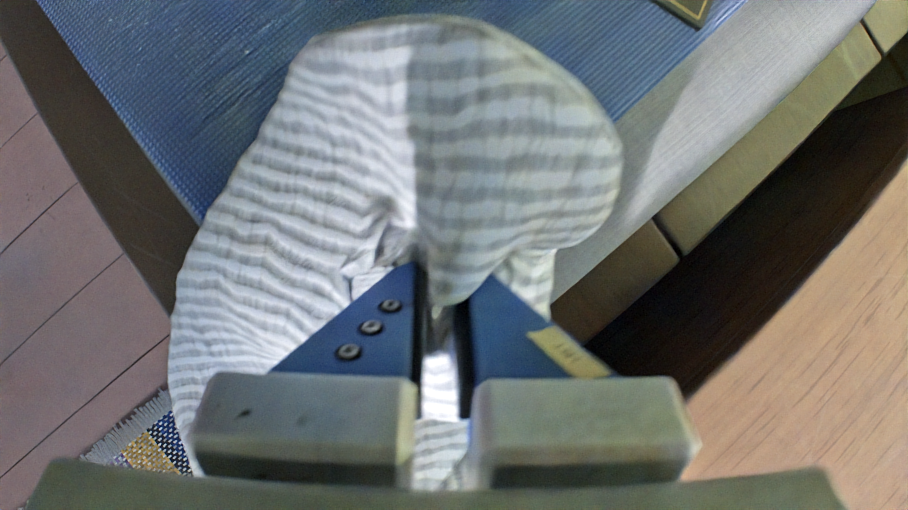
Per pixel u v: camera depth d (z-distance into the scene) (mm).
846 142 183
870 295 123
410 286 87
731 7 147
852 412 122
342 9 137
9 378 789
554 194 73
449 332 88
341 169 98
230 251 108
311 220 100
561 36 142
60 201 809
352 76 80
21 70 146
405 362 68
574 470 54
